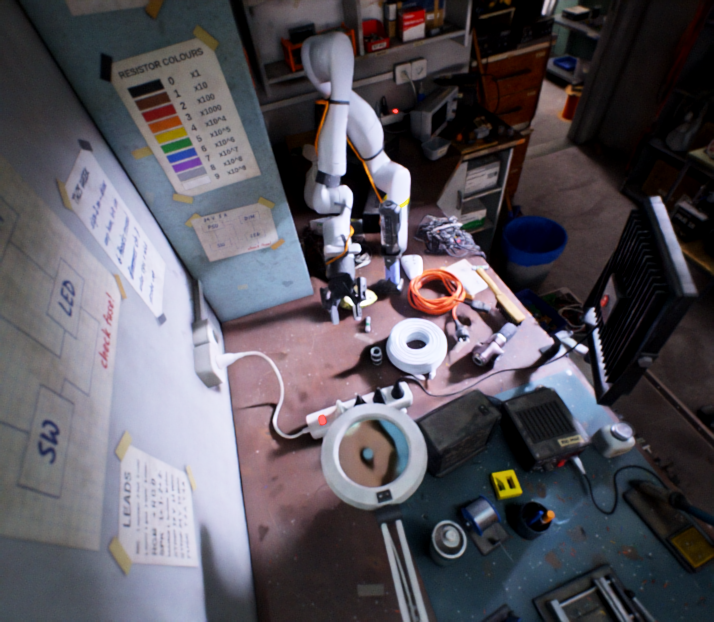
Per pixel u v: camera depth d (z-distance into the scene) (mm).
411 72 1967
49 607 333
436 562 791
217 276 1156
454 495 879
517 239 2263
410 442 639
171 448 655
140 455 551
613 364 783
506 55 2108
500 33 2027
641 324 658
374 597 781
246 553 845
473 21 1847
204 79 781
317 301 1314
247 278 1197
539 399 897
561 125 3514
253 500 929
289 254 1178
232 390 1132
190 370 871
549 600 733
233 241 1082
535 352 1087
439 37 1726
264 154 930
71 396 447
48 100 626
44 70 646
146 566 484
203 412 866
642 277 660
